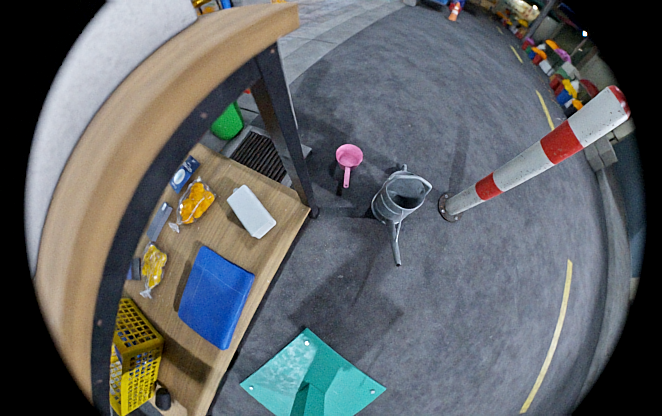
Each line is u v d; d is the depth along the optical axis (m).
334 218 0.844
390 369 0.643
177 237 0.601
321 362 0.645
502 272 0.771
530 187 0.943
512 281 0.753
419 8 2.152
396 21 1.670
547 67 1.991
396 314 0.724
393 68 1.218
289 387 0.597
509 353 0.617
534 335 0.631
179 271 0.562
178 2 0.071
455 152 0.980
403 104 1.078
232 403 0.546
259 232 0.577
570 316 0.625
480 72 1.373
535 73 1.862
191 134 0.121
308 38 1.372
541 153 0.303
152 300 0.513
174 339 0.475
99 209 0.054
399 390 0.604
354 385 0.610
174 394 0.382
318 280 0.764
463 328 0.692
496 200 0.896
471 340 0.668
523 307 0.700
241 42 0.093
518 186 0.937
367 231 0.830
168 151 0.106
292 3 0.101
